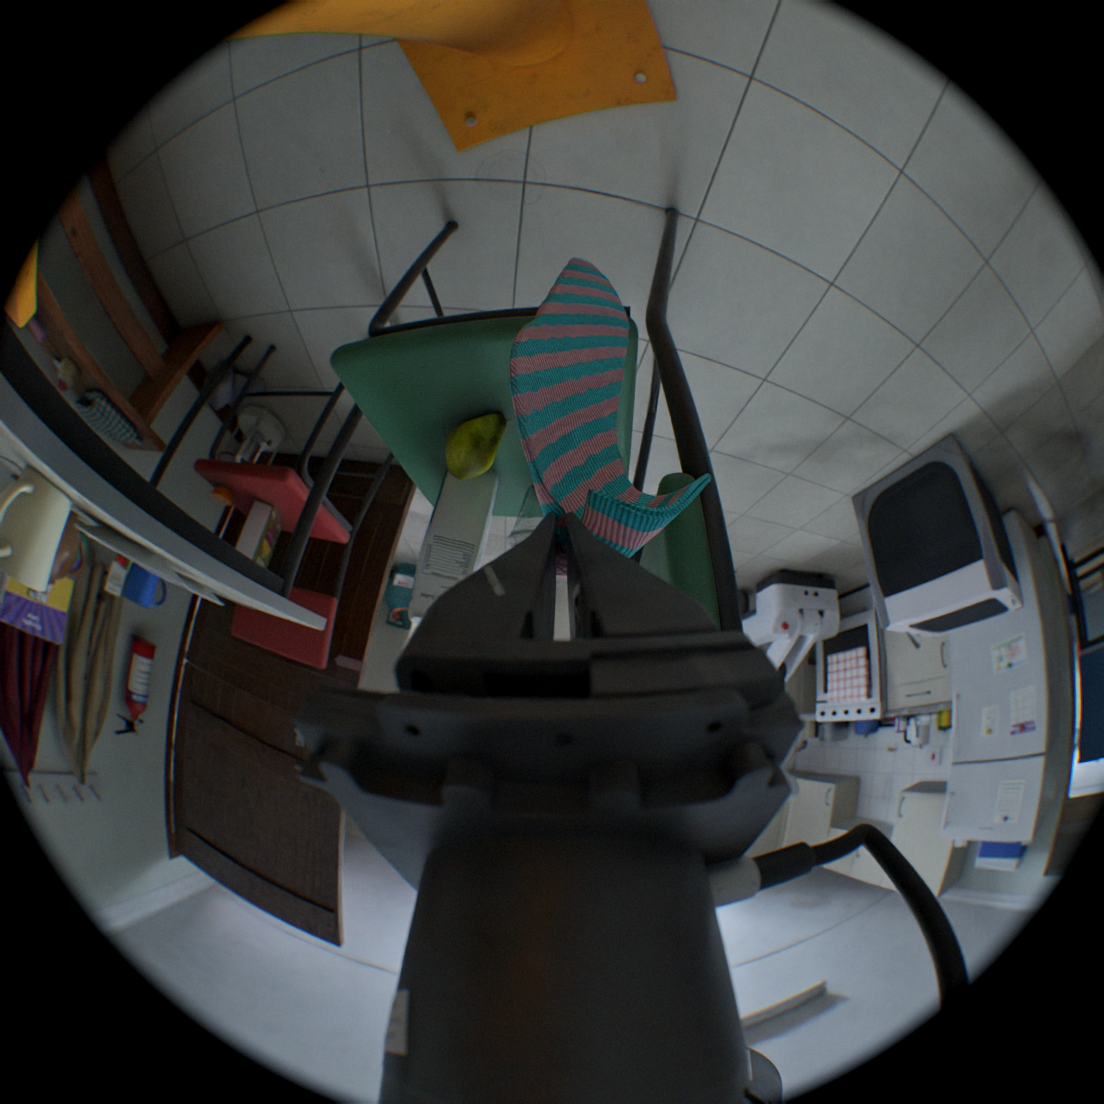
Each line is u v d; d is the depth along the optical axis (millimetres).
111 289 252
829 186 318
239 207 372
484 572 81
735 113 258
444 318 347
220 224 390
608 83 250
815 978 501
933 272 349
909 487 884
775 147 293
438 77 229
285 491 685
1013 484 725
